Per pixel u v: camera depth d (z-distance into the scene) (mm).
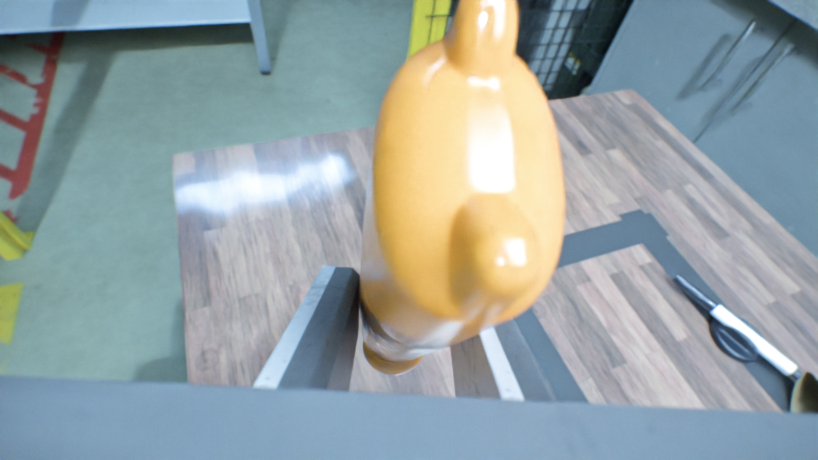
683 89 1111
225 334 375
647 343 425
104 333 1125
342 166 521
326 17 2298
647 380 400
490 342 71
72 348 1092
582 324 428
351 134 559
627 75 1268
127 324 1148
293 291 409
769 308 472
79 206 1358
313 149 533
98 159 1486
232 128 1670
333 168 517
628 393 390
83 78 1737
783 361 407
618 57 1286
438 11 1094
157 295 1209
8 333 1094
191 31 2047
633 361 410
